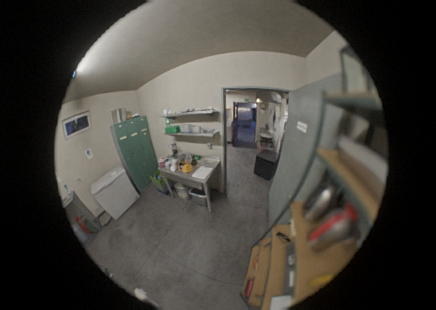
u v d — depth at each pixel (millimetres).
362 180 78
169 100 1550
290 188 819
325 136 377
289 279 169
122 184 1317
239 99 4344
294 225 324
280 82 937
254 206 1718
